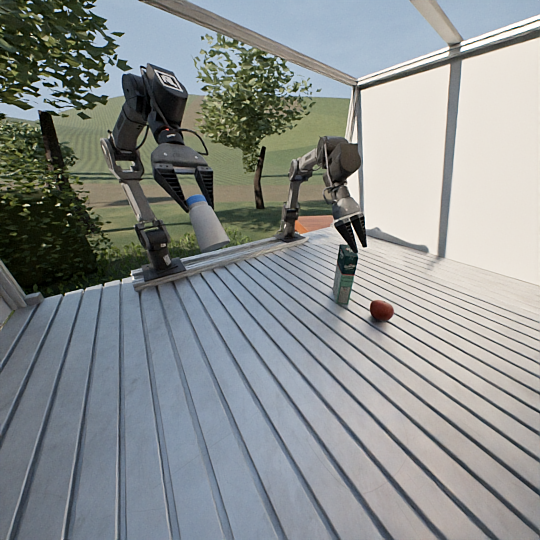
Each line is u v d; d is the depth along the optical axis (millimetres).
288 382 395
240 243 3388
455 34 683
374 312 539
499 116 711
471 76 739
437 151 873
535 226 709
